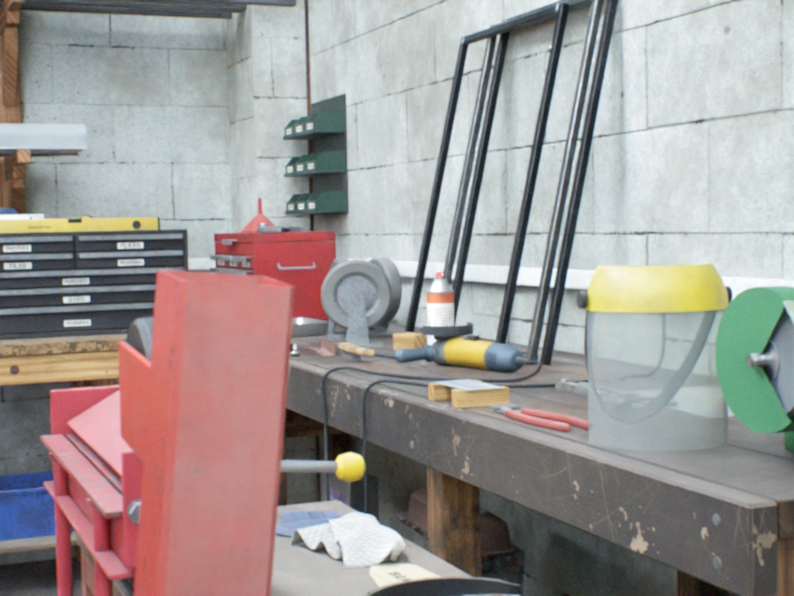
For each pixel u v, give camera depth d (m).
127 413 0.772
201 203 5.204
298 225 4.967
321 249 4.262
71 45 4.988
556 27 3.006
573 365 2.855
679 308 1.762
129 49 5.071
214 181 5.219
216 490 0.657
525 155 3.345
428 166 3.926
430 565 1.664
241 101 5.048
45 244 4.498
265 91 4.896
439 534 2.351
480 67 3.567
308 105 4.939
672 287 1.770
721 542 1.489
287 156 4.938
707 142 2.618
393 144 4.179
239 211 5.139
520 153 3.370
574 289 3.137
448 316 3.102
